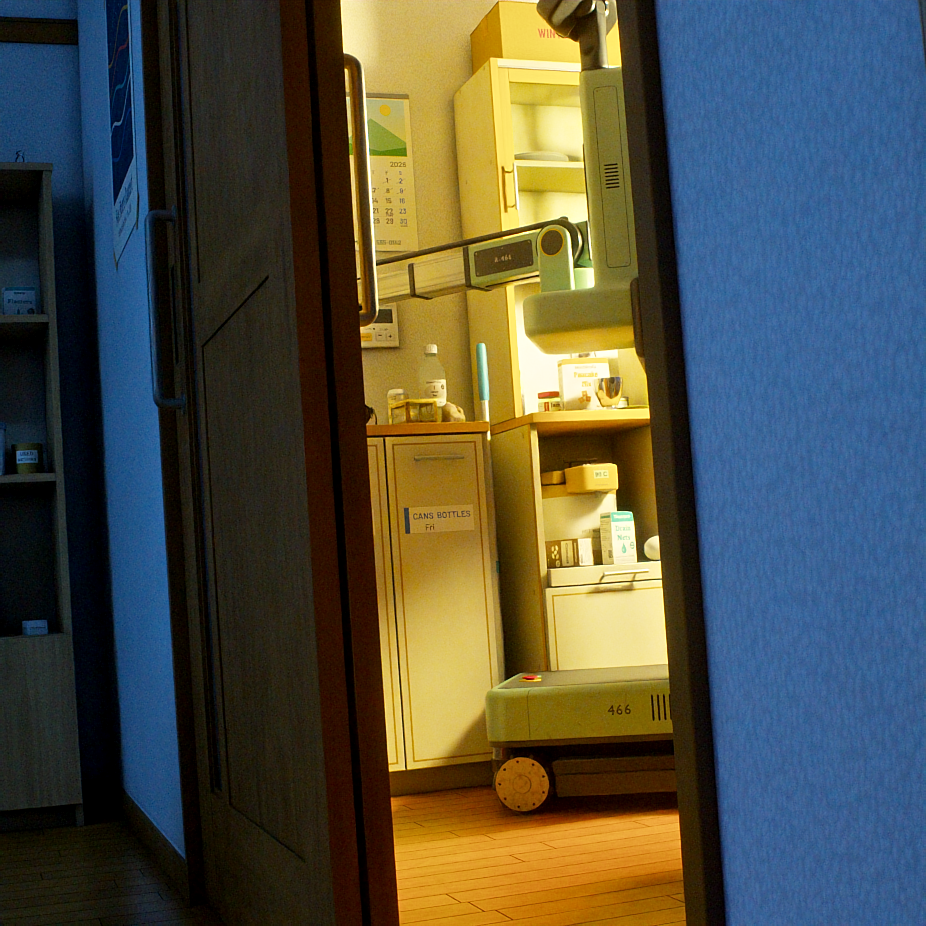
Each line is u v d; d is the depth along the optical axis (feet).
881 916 1.832
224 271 6.290
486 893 7.515
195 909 7.532
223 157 6.277
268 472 5.634
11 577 11.440
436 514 11.201
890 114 1.752
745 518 2.122
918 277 1.717
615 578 11.743
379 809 4.951
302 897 5.349
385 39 12.956
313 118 5.185
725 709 2.199
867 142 1.800
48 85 11.924
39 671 10.475
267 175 5.370
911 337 1.735
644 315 2.330
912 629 1.755
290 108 5.076
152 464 8.403
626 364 13.026
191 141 7.017
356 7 12.891
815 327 1.929
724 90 2.125
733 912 2.196
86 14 11.279
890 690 1.802
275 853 5.788
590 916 6.860
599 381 11.973
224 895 7.043
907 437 1.751
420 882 7.896
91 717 11.604
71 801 10.466
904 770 1.779
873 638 1.832
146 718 9.281
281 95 5.103
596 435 13.220
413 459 11.180
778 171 1.997
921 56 1.690
